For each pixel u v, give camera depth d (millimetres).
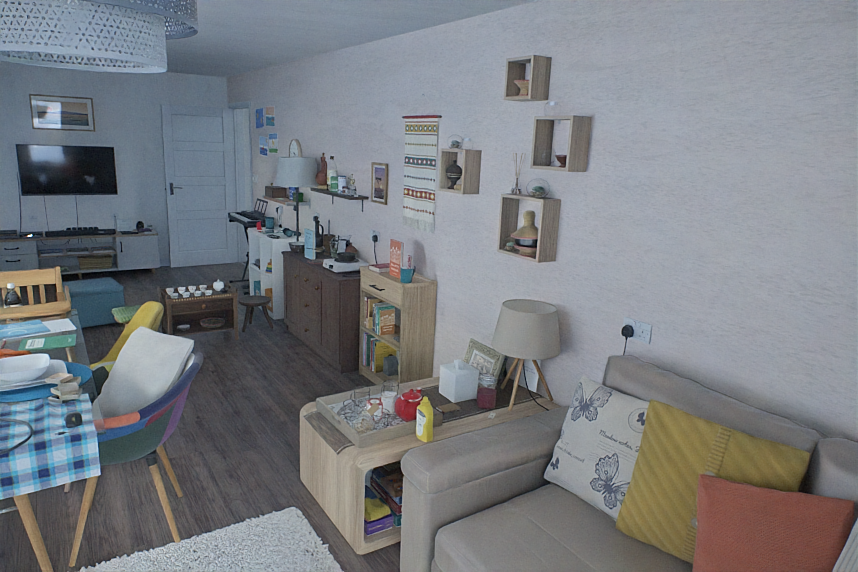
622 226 2659
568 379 3027
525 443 2348
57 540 2561
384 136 4390
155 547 2541
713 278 2318
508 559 1916
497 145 3327
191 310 4866
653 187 2507
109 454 2296
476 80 3430
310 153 5601
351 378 4404
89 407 2122
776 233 2104
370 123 4553
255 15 3621
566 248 2957
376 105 4449
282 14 3557
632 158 2582
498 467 2260
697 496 1771
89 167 7043
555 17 2880
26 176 6740
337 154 5102
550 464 2348
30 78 6653
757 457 1797
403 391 2986
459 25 3517
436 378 3291
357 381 4354
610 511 2101
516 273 3290
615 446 2126
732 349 2279
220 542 2551
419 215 4067
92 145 7102
